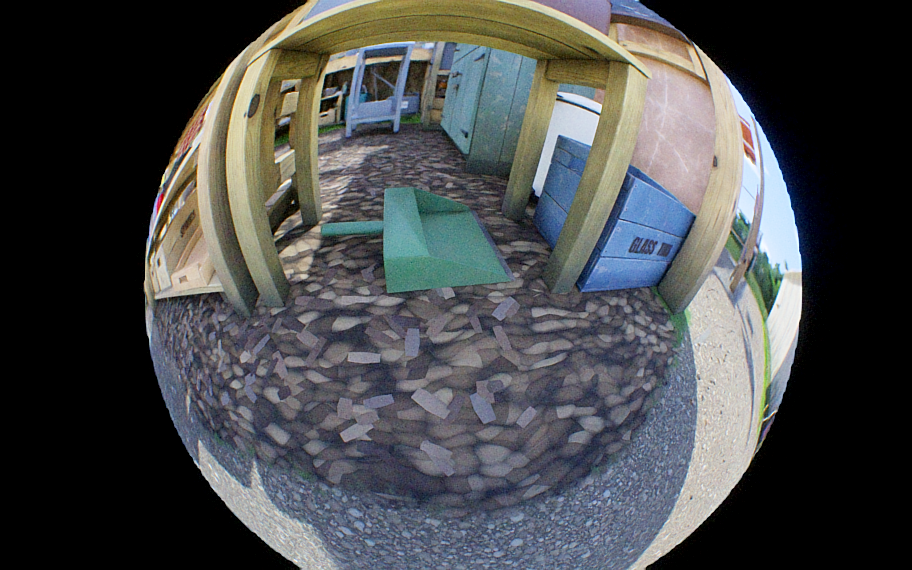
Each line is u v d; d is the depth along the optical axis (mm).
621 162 241
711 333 418
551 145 550
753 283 1848
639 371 313
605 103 204
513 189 520
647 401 271
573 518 142
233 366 183
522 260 464
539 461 210
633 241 357
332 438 187
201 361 135
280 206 414
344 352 270
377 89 1862
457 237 478
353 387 241
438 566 79
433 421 234
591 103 405
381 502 147
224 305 242
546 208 517
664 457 185
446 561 89
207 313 206
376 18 81
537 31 140
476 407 253
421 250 330
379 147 952
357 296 336
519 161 476
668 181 464
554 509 158
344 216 486
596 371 309
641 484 159
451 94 925
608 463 201
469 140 691
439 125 1380
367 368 263
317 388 225
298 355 246
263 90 72
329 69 1039
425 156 884
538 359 314
